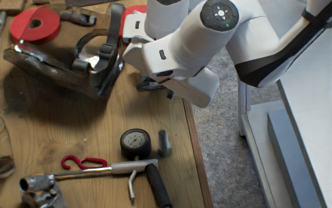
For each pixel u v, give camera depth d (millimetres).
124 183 1666
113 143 1747
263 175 2611
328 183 1757
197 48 1398
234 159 2847
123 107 1823
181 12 1582
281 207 2501
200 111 3027
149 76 1581
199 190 1638
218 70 3178
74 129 1786
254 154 2678
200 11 1364
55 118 1815
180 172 1675
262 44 1411
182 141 1736
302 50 1416
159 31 1633
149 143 1697
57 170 1705
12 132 1794
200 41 1381
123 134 1717
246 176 2789
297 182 2440
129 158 1704
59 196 1612
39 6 2114
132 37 1529
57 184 1638
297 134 1910
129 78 1889
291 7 2197
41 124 1805
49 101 1855
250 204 2701
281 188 2554
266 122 2761
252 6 1434
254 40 1414
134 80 1883
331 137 1852
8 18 2089
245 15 1406
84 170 1676
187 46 1410
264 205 2694
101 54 1856
